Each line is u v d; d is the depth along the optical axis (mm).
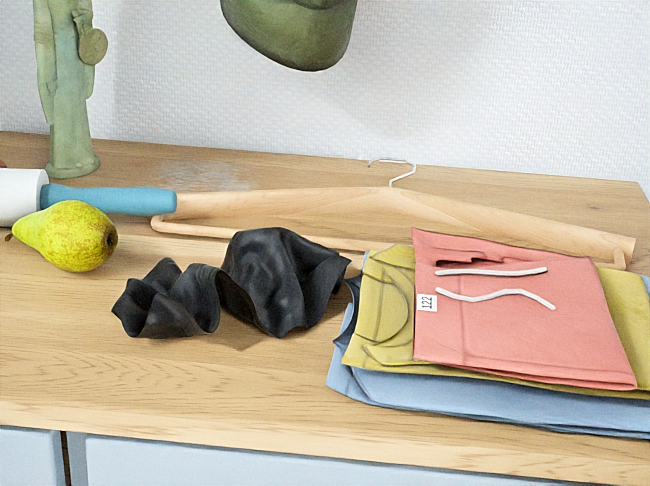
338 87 957
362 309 634
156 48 956
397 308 650
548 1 899
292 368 619
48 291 694
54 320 658
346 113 969
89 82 878
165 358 622
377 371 596
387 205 853
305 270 712
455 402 567
